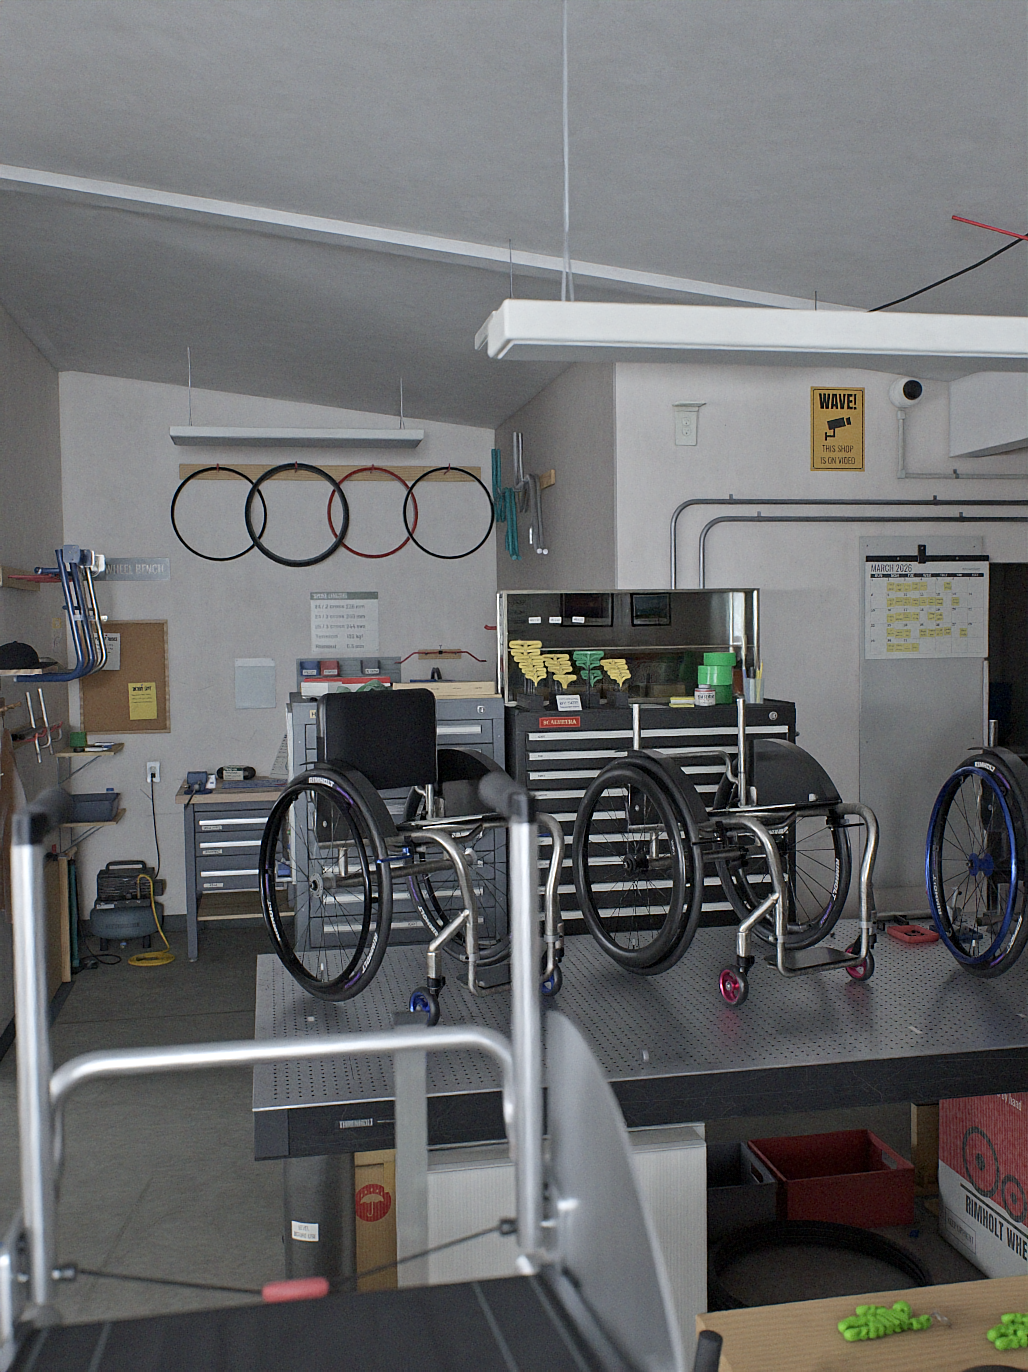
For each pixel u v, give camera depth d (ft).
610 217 12.613
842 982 11.216
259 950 23.491
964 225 11.817
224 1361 2.740
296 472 24.965
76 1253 12.263
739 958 10.422
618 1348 2.757
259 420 24.844
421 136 11.084
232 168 12.369
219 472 24.692
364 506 25.307
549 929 10.455
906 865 18.044
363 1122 8.632
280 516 25.011
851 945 11.268
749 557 17.420
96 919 23.464
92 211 14.197
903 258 12.899
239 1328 2.922
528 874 3.288
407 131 11.007
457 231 13.544
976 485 17.997
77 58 10.241
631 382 16.988
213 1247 12.345
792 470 17.473
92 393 24.242
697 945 12.542
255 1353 2.775
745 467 17.345
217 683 24.944
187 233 14.641
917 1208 12.964
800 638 17.617
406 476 25.370
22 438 20.371
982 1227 11.657
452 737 15.453
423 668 25.688
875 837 10.805
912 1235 12.377
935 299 14.130
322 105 10.650
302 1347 2.797
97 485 24.342
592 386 18.006
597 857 15.446
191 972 22.072
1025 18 8.130
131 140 11.913
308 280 16.084
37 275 17.277
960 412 17.549
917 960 11.896
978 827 18.225
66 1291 11.566
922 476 17.757
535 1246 3.331
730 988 10.544
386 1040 3.442
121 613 24.541
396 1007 10.660
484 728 15.522
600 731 15.337
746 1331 5.647
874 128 9.967
